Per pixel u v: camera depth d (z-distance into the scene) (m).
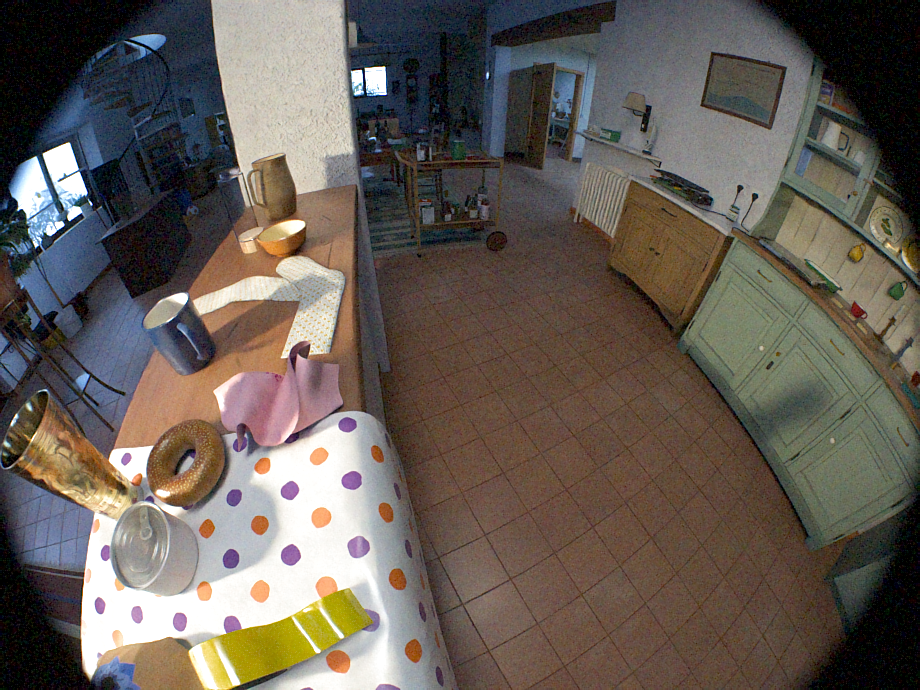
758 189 1.248
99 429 1.272
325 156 0.836
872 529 0.626
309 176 0.868
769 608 0.730
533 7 2.430
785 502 1.063
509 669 0.771
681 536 1.054
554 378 1.660
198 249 2.950
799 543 0.892
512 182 4.256
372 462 0.297
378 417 1.069
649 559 1.007
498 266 2.439
